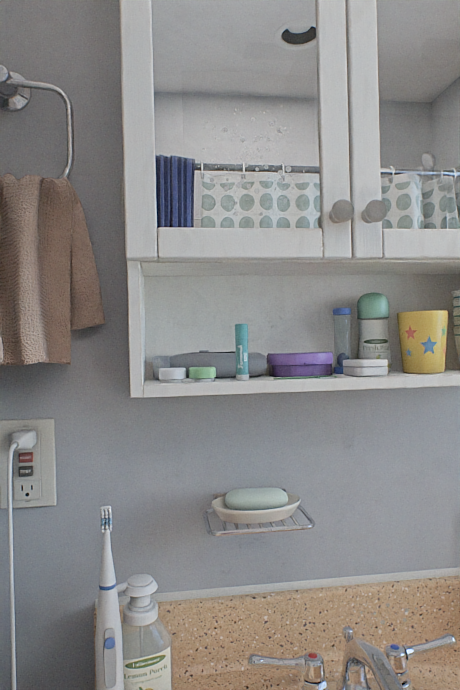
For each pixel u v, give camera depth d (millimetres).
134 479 686
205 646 675
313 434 718
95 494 680
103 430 681
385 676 515
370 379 608
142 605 607
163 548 691
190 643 672
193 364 630
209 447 699
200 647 674
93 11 681
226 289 696
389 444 733
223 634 678
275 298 705
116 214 684
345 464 724
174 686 645
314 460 718
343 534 724
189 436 696
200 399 698
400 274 728
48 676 671
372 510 729
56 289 646
